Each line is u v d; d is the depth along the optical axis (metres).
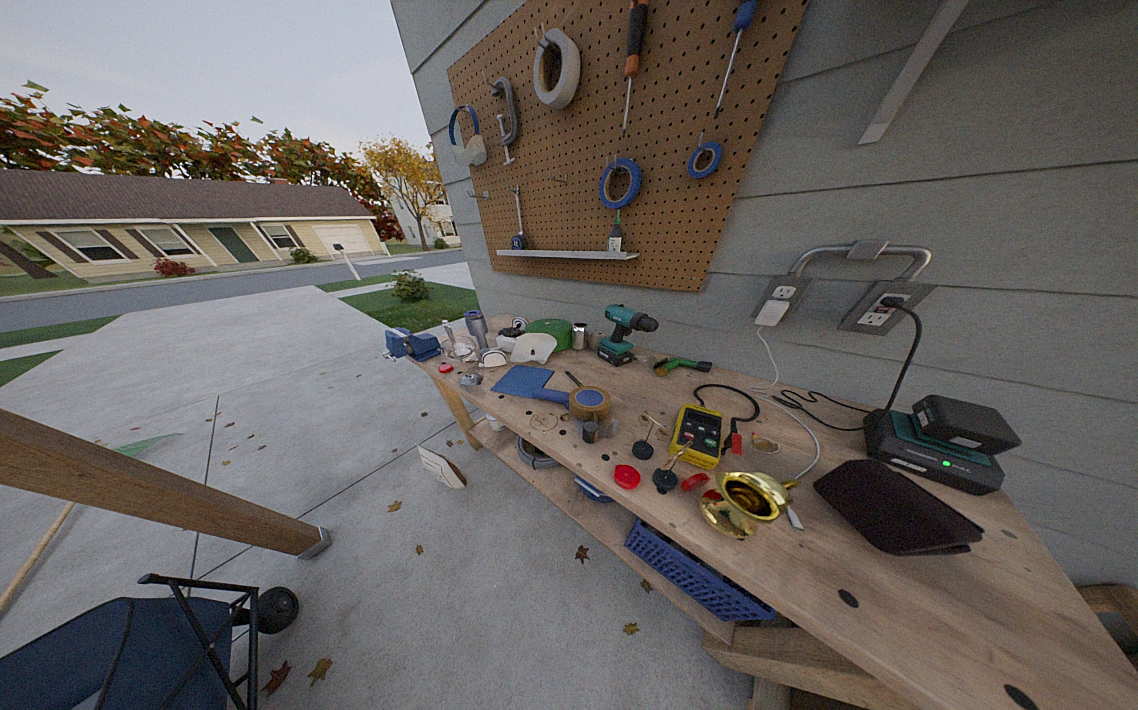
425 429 1.710
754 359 0.680
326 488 1.345
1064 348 0.383
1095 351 0.369
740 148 0.464
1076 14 0.271
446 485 1.322
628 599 0.884
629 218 0.659
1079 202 0.321
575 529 1.097
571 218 0.767
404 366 2.550
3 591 1.006
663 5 0.429
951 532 0.249
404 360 2.673
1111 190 0.306
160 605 0.603
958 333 0.439
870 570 0.310
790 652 0.466
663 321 0.792
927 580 0.299
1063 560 0.515
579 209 0.734
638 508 0.403
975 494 0.378
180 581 0.650
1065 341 0.380
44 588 1.008
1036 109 0.307
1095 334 0.362
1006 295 0.391
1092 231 0.325
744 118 0.442
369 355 2.834
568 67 0.521
